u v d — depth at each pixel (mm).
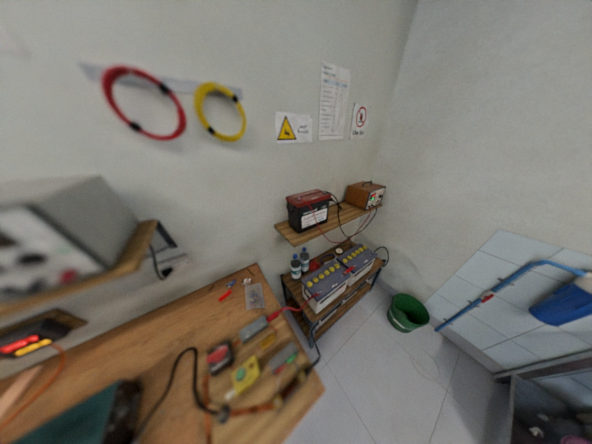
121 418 375
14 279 231
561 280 667
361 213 983
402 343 1163
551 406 765
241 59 463
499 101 644
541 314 683
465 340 1086
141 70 344
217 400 427
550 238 655
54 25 288
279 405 402
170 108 424
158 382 470
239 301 701
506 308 847
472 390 944
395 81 905
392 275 1428
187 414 414
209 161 538
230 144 552
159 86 369
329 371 1028
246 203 701
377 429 822
